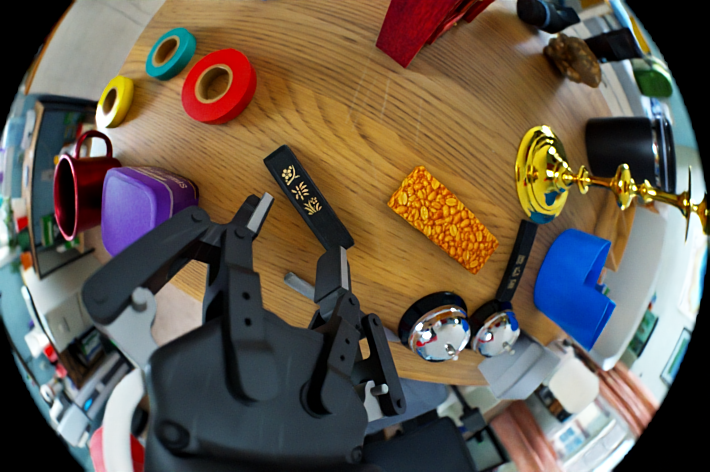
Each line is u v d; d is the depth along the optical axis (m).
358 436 0.058
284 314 0.209
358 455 0.052
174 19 0.116
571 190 0.199
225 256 0.072
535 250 0.215
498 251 0.209
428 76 0.162
